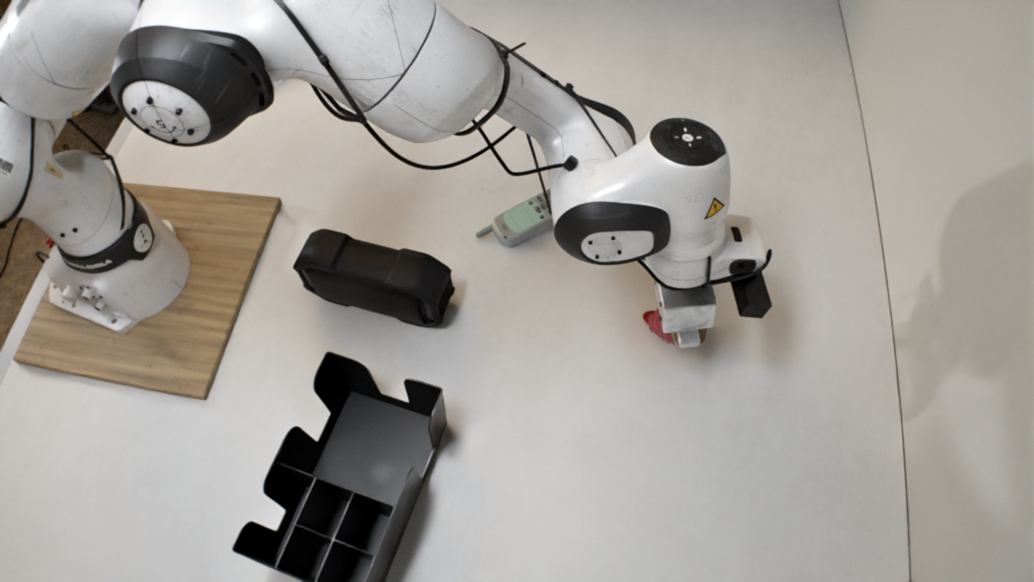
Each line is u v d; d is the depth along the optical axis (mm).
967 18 728
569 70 1125
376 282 824
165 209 992
